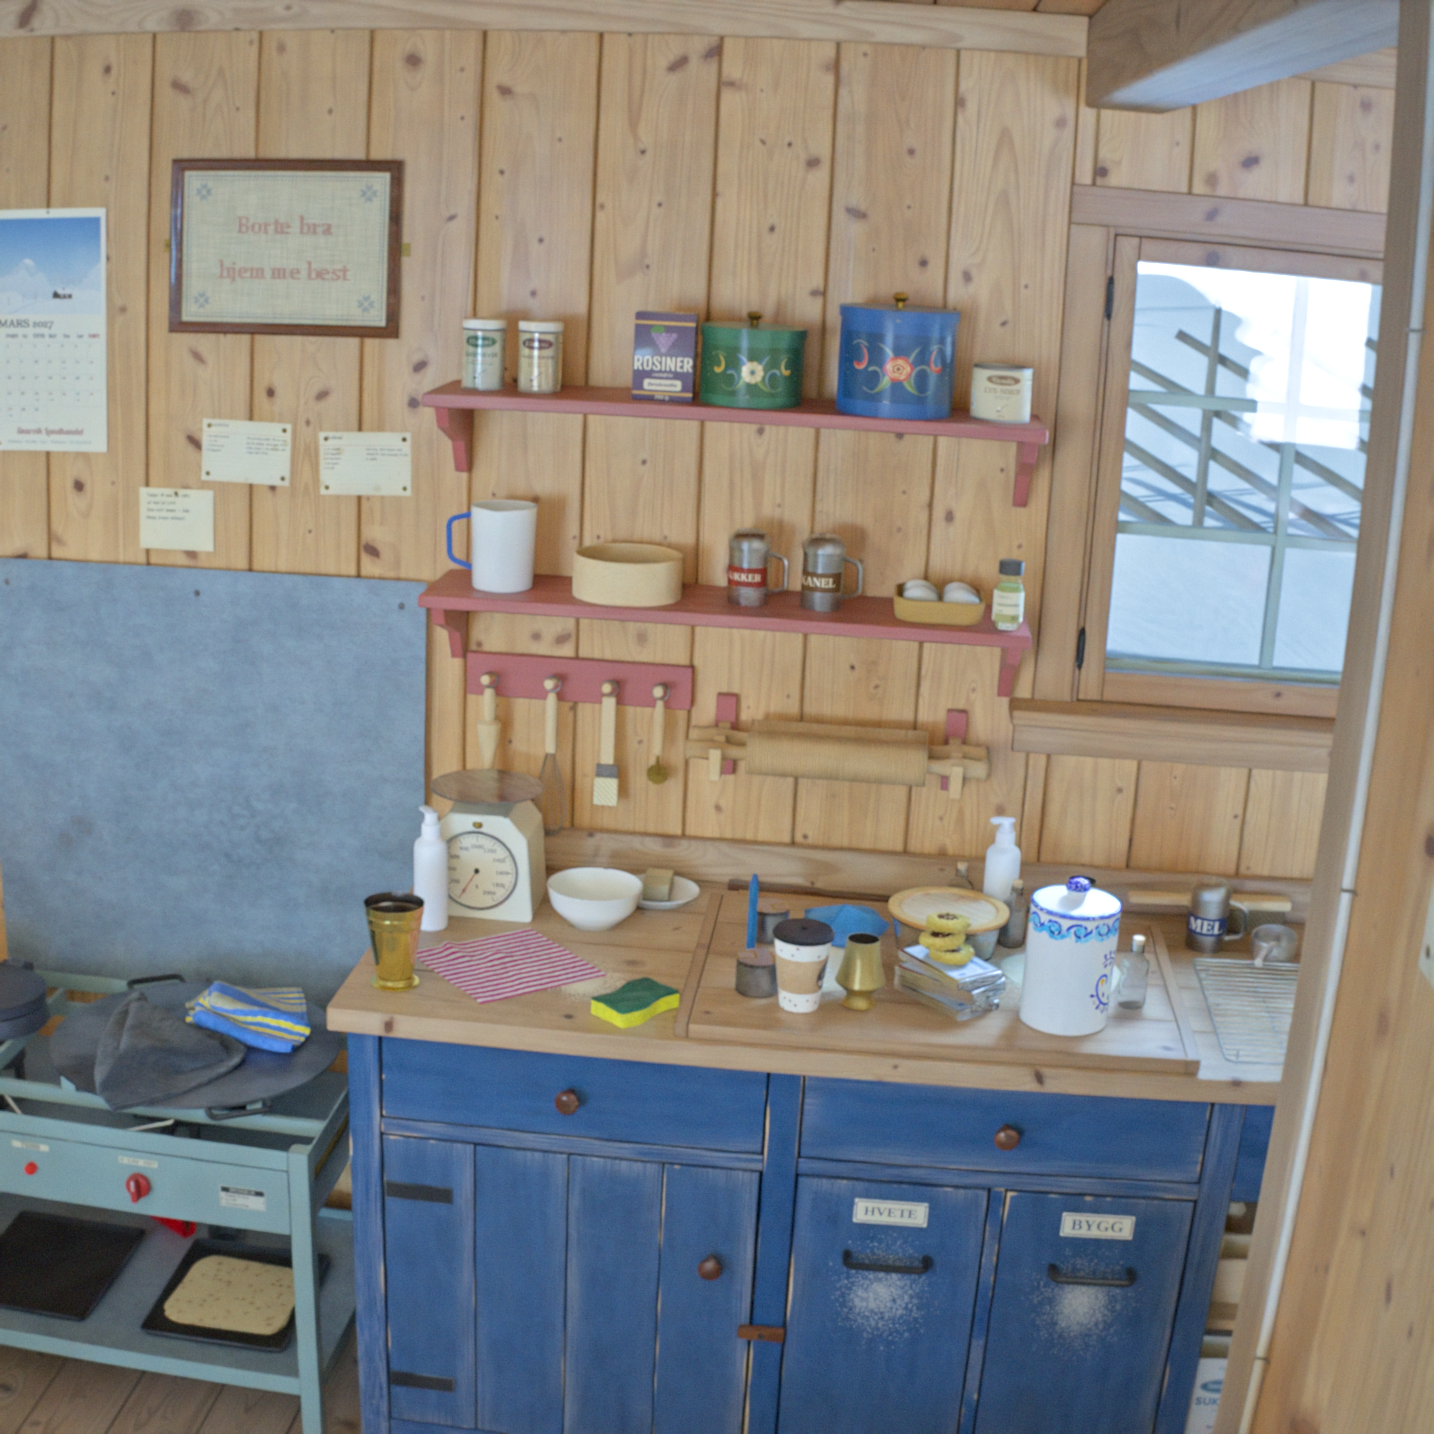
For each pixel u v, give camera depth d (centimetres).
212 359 305.2
